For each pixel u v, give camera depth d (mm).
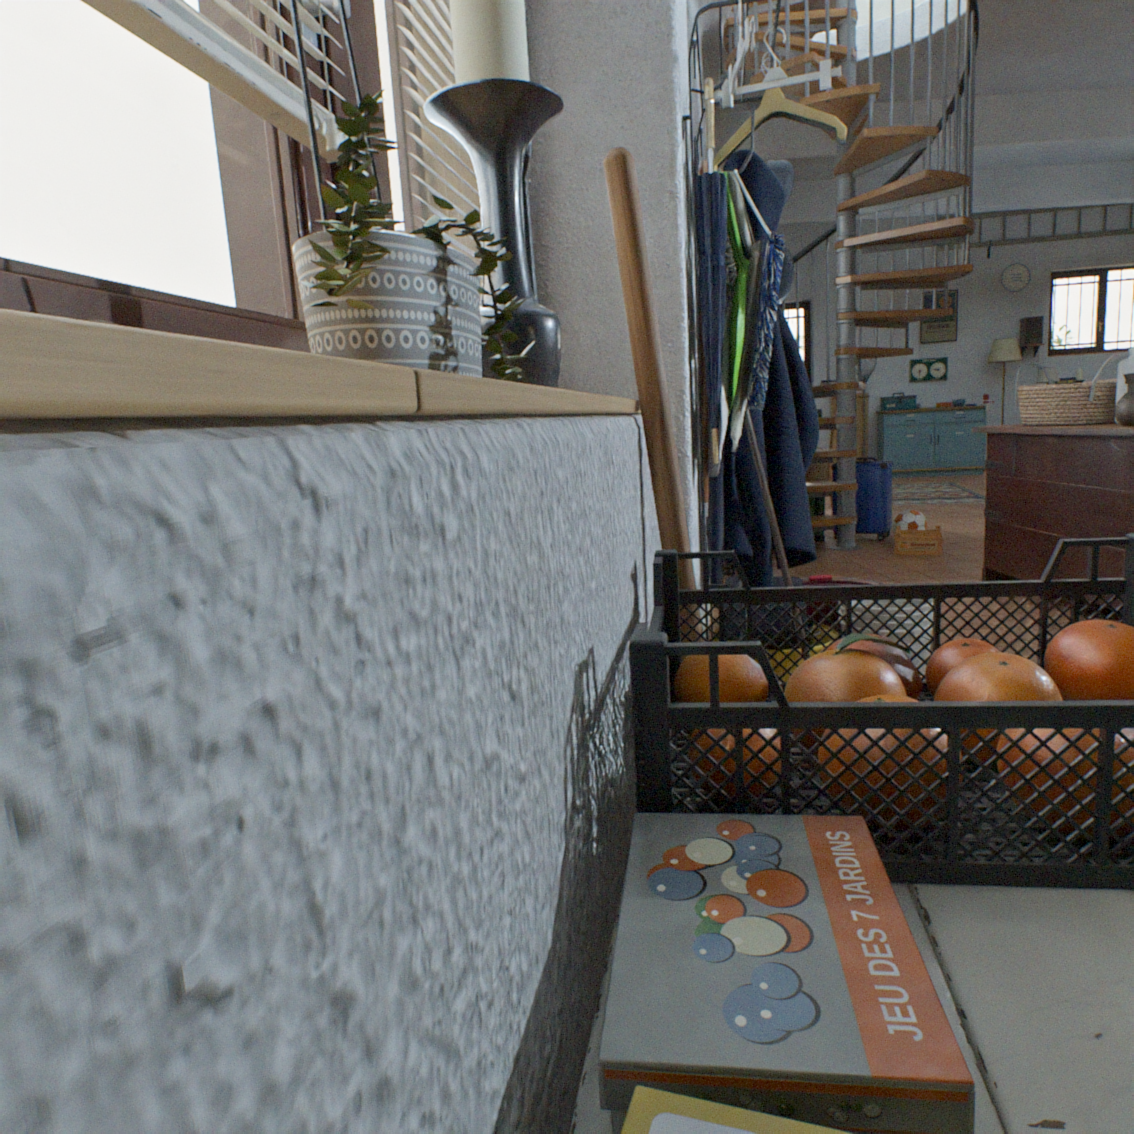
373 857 179
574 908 400
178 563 118
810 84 4636
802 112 2027
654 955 319
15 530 92
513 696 298
